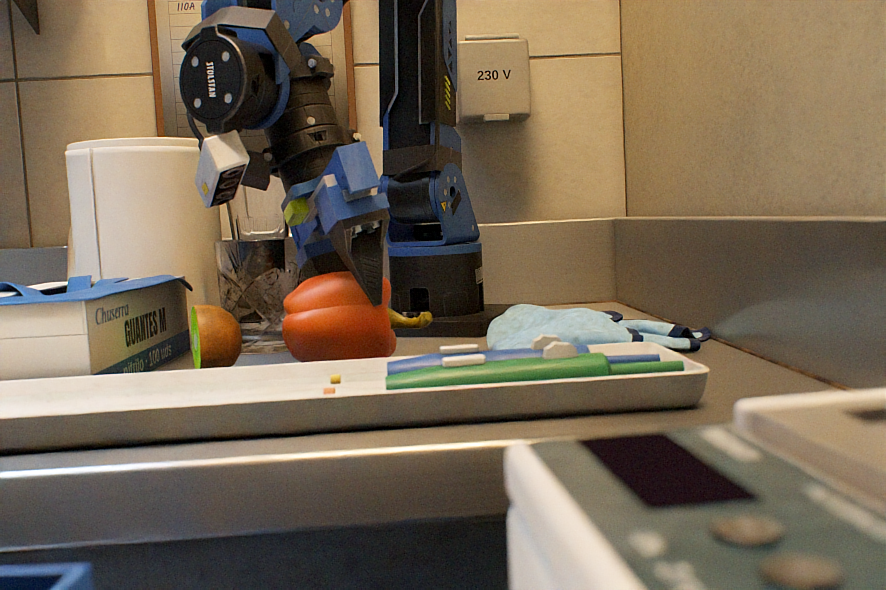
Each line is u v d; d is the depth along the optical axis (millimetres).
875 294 477
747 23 679
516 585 249
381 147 1038
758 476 208
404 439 453
